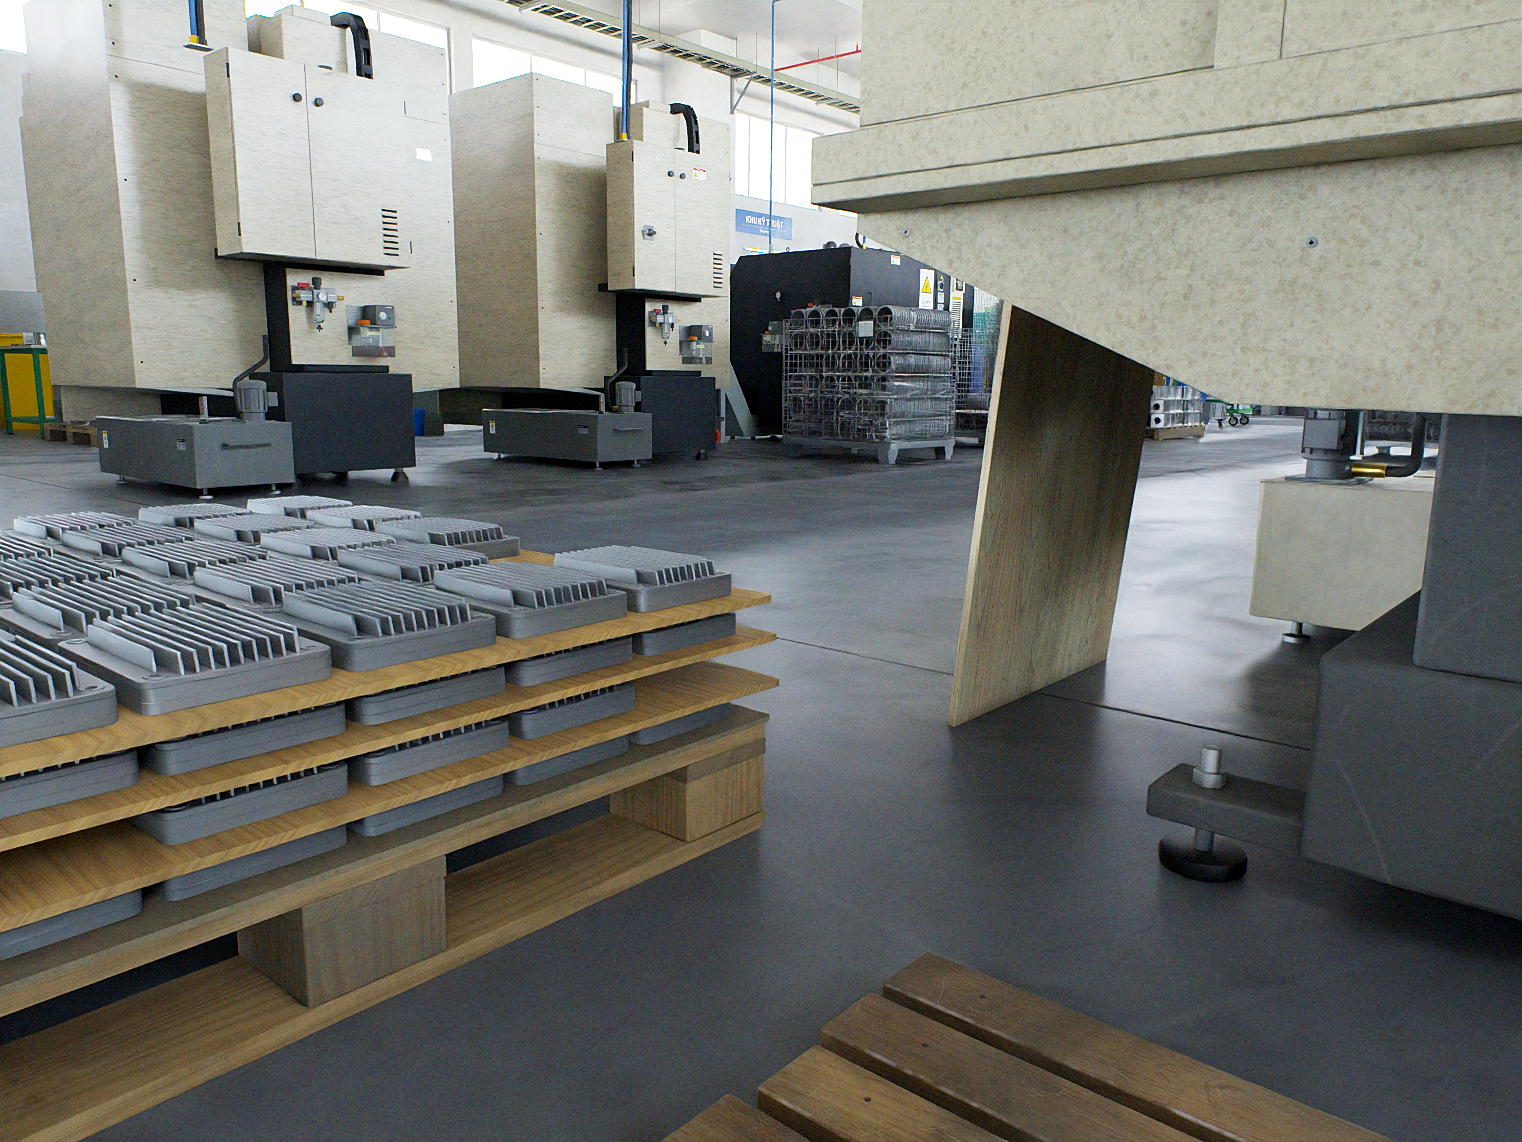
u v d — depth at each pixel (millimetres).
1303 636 2478
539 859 1278
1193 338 1028
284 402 5392
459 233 7344
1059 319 1112
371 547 1459
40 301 11065
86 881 814
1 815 791
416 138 6135
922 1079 834
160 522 1728
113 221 5131
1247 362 999
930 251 1199
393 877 1016
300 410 5456
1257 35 927
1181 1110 799
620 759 1241
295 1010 970
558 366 7083
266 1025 948
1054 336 1810
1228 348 1008
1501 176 859
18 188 10805
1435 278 896
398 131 5419
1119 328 1073
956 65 1150
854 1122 783
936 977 974
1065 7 1067
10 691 789
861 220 1252
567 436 6894
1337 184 933
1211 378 1022
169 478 5150
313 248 5170
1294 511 2403
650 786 1356
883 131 1117
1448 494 1055
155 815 880
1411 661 1120
